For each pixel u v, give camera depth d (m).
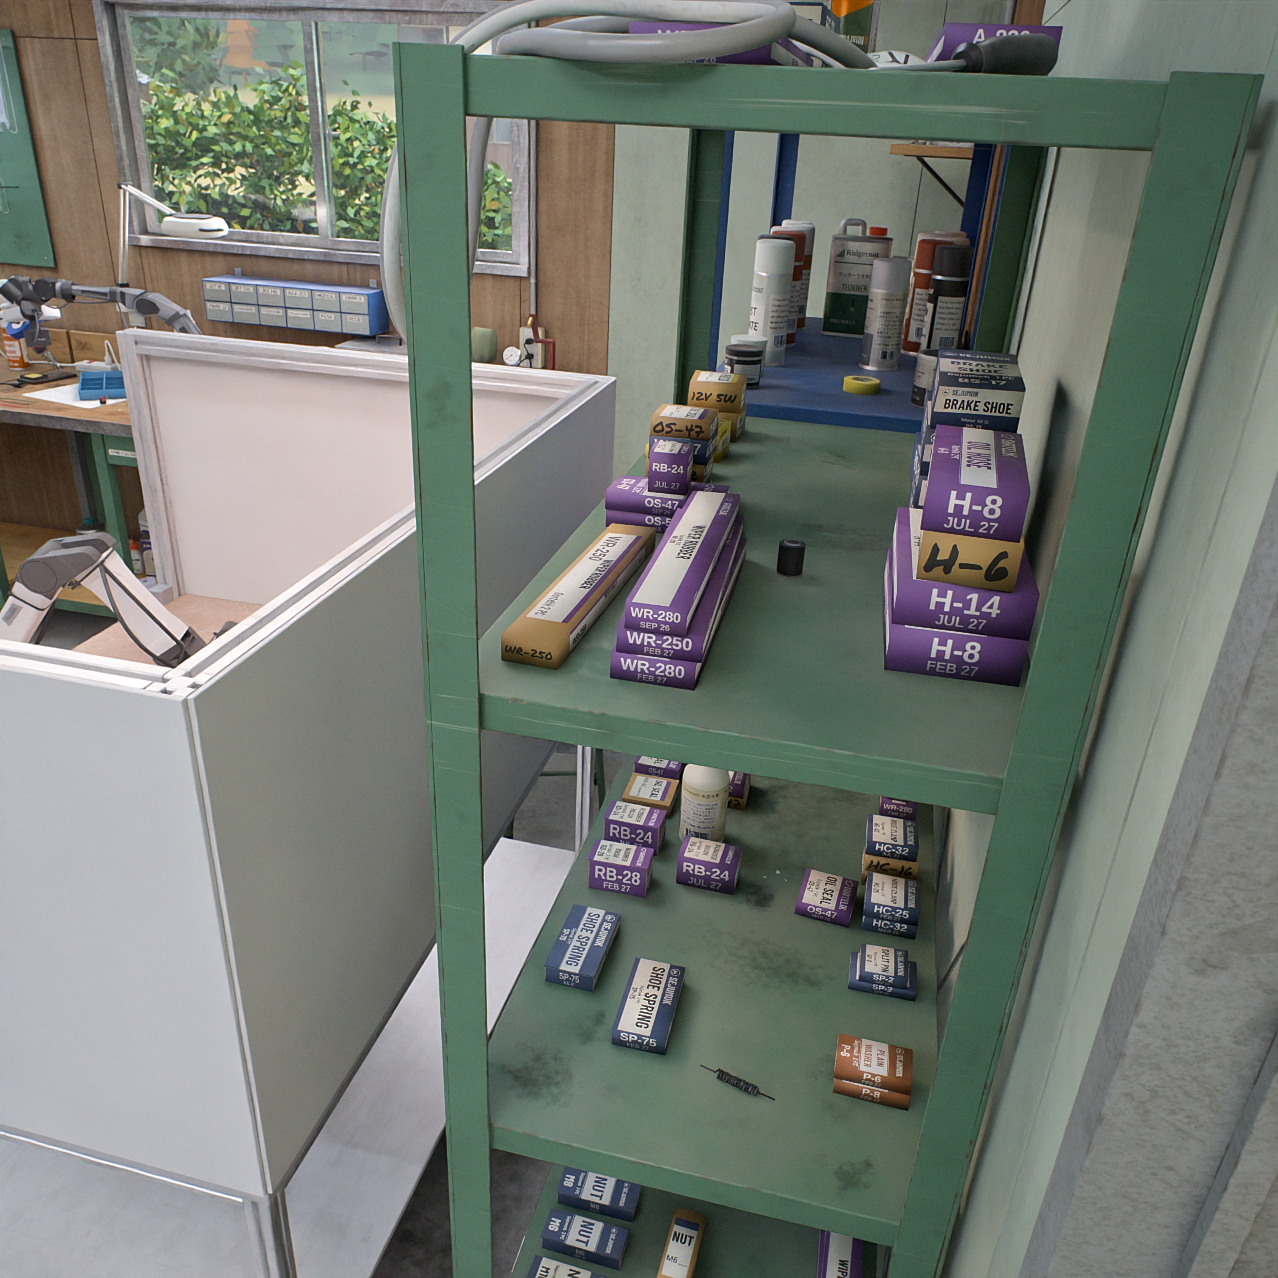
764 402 1.560
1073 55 1.231
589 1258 1.251
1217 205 0.505
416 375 0.637
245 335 3.713
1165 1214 0.528
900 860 1.214
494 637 0.811
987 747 0.697
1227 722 0.421
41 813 0.936
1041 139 0.514
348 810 1.147
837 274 2.062
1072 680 0.621
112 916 0.971
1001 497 0.723
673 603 0.730
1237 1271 0.532
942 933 1.246
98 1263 1.549
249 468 2.267
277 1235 1.167
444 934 0.828
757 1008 1.055
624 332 3.396
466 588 0.691
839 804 1.384
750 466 1.258
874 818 1.250
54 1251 1.562
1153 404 0.548
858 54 0.647
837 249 2.044
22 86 3.517
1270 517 0.408
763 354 1.708
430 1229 1.860
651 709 0.722
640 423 3.510
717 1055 0.999
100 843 0.934
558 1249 1.260
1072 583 0.597
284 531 2.313
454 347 0.624
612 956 1.111
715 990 1.074
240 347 2.108
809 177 3.079
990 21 2.818
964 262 1.791
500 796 1.668
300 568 2.344
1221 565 0.481
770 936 1.150
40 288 2.982
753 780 1.426
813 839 1.312
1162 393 0.545
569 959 1.075
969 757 0.685
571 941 1.099
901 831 1.229
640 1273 1.244
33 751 0.905
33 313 3.017
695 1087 0.964
